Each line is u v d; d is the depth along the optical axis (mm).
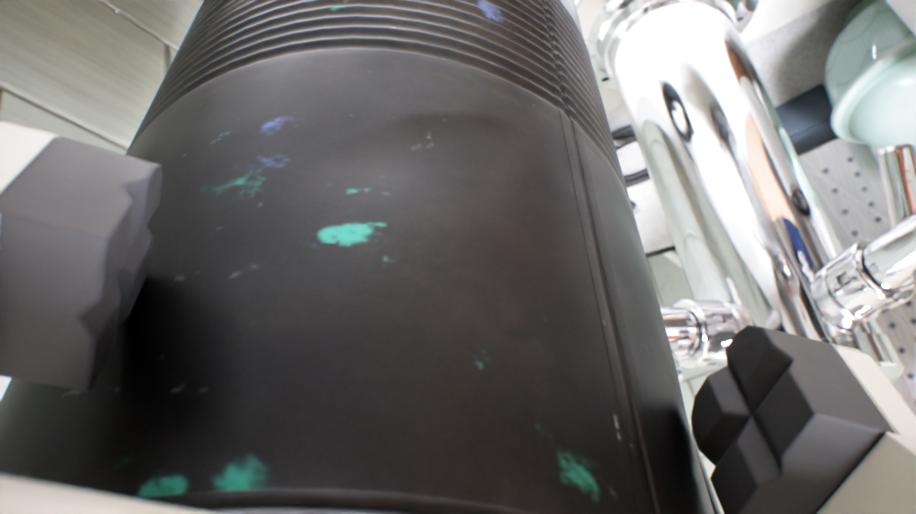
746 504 84
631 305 99
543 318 84
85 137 420
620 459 75
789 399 81
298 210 87
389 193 91
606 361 85
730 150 395
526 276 87
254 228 86
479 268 85
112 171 71
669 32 437
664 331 111
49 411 76
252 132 101
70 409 74
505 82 118
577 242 98
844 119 505
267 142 98
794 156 402
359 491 61
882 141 504
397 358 73
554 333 83
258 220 87
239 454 64
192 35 147
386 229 86
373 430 67
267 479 63
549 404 75
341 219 86
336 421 67
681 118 415
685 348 349
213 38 132
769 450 84
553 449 71
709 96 412
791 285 357
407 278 81
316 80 108
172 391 71
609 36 467
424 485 64
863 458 80
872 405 82
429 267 83
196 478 63
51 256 64
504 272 86
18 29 411
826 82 520
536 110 117
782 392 82
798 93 594
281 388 69
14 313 67
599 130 137
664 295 1108
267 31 123
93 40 456
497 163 102
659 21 443
